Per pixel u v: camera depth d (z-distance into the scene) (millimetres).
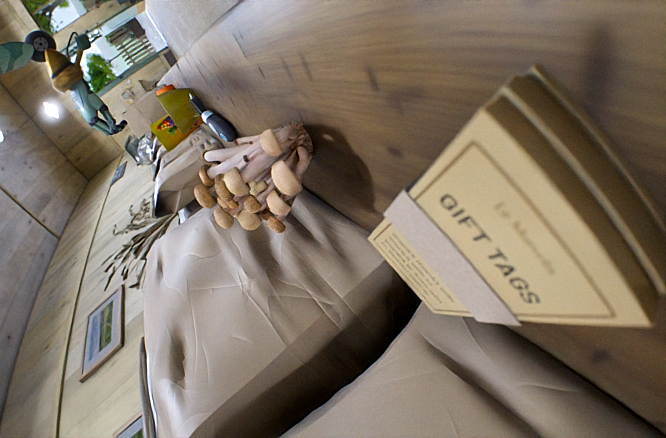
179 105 494
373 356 227
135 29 6342
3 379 1237
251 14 133
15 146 3084
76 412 916
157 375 199
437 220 82
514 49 53
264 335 196
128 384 939
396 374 148
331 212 252
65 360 1185
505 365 120
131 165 3921
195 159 691
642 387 73
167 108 481
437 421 115
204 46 242
